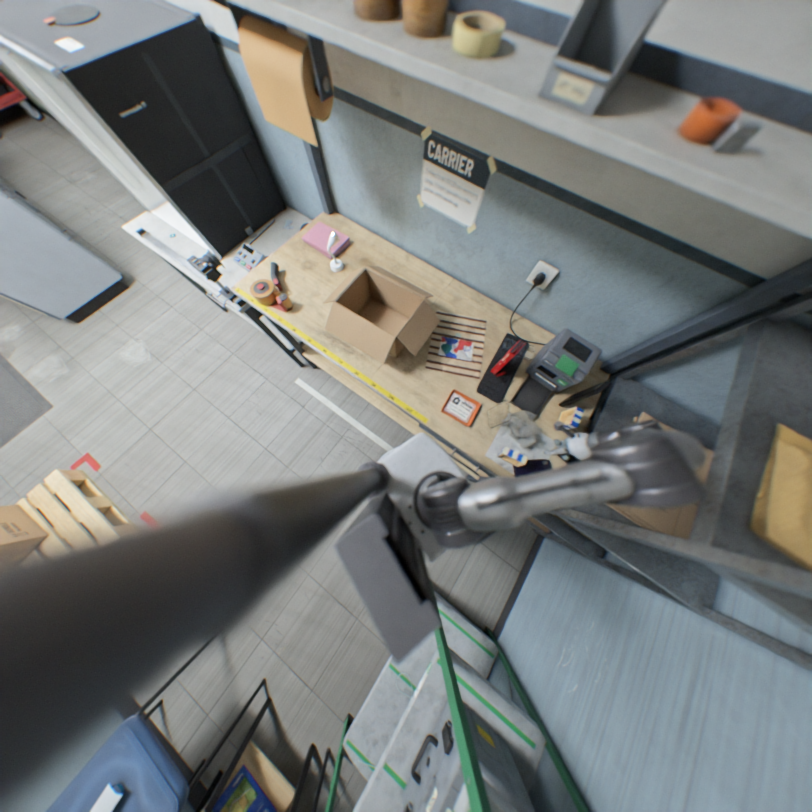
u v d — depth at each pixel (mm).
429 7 385
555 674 939
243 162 1073
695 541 407
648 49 368
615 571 944
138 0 794
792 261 477
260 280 937
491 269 901
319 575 1417
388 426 1714
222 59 872
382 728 1114
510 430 828
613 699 752
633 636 803
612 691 765
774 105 346
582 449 528
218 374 1808
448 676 767
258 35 551
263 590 72
